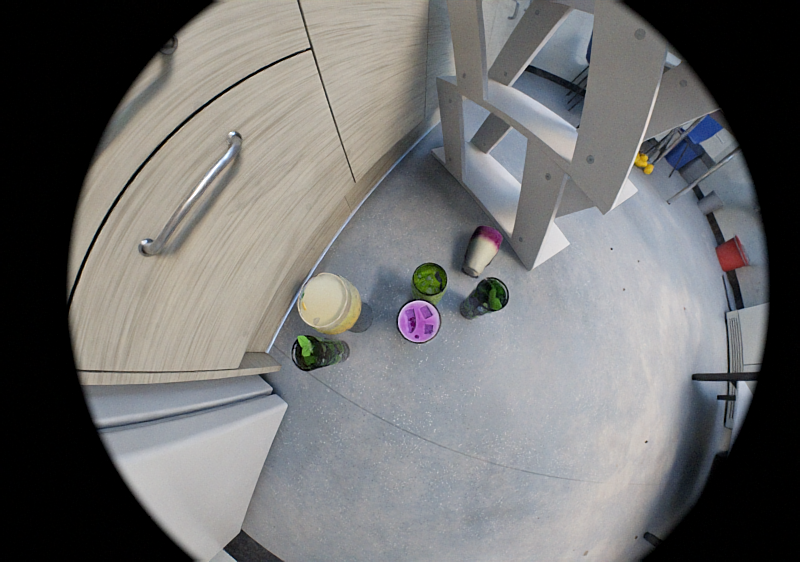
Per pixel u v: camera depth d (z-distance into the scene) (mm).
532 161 311
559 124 300
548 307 466
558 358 423
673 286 497
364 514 292
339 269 493
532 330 447
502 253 514
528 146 297
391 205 561
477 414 386
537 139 270
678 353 398
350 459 345
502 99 321
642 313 458
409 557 242
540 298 474
